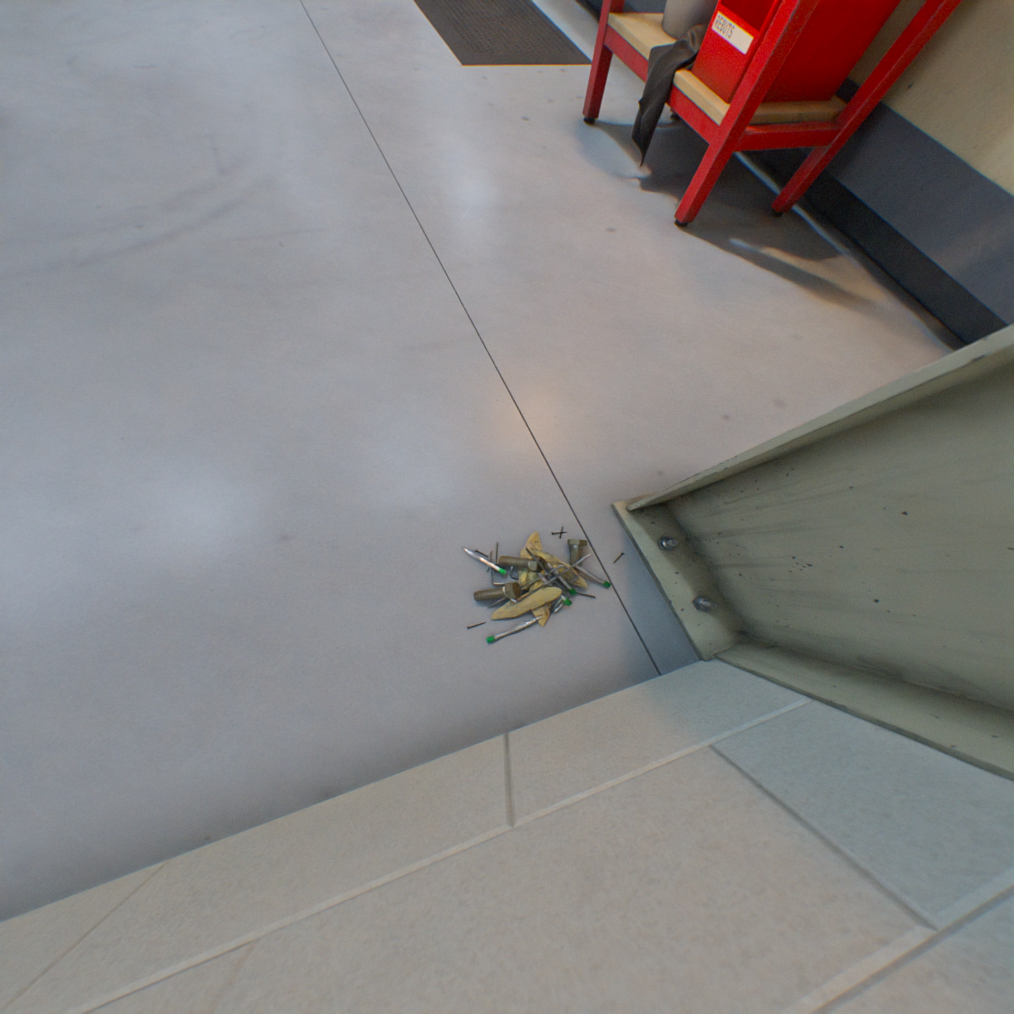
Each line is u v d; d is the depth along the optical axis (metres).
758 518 0.469
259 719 0.504
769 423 0.788
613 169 1.109
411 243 0.900
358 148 1.030
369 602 0.575
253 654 0.533
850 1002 0.164
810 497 0.386
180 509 0.603
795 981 0.176
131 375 0.689
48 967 0.321
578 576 0.591
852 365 0.879
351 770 0.492
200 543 0.586
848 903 0.201
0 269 0.755
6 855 0.431
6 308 0.721
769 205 1.112
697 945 0.202
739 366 0.844
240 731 0.497
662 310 0.892
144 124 0.982
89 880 0.430
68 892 0.425
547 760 0.423
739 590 0.569
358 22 1.321
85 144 0.929
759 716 0.393
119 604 0.542
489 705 0.536
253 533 0.599
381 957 0.245
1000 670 0.289
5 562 0.549
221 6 1.273
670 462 0.726
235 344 0.738
